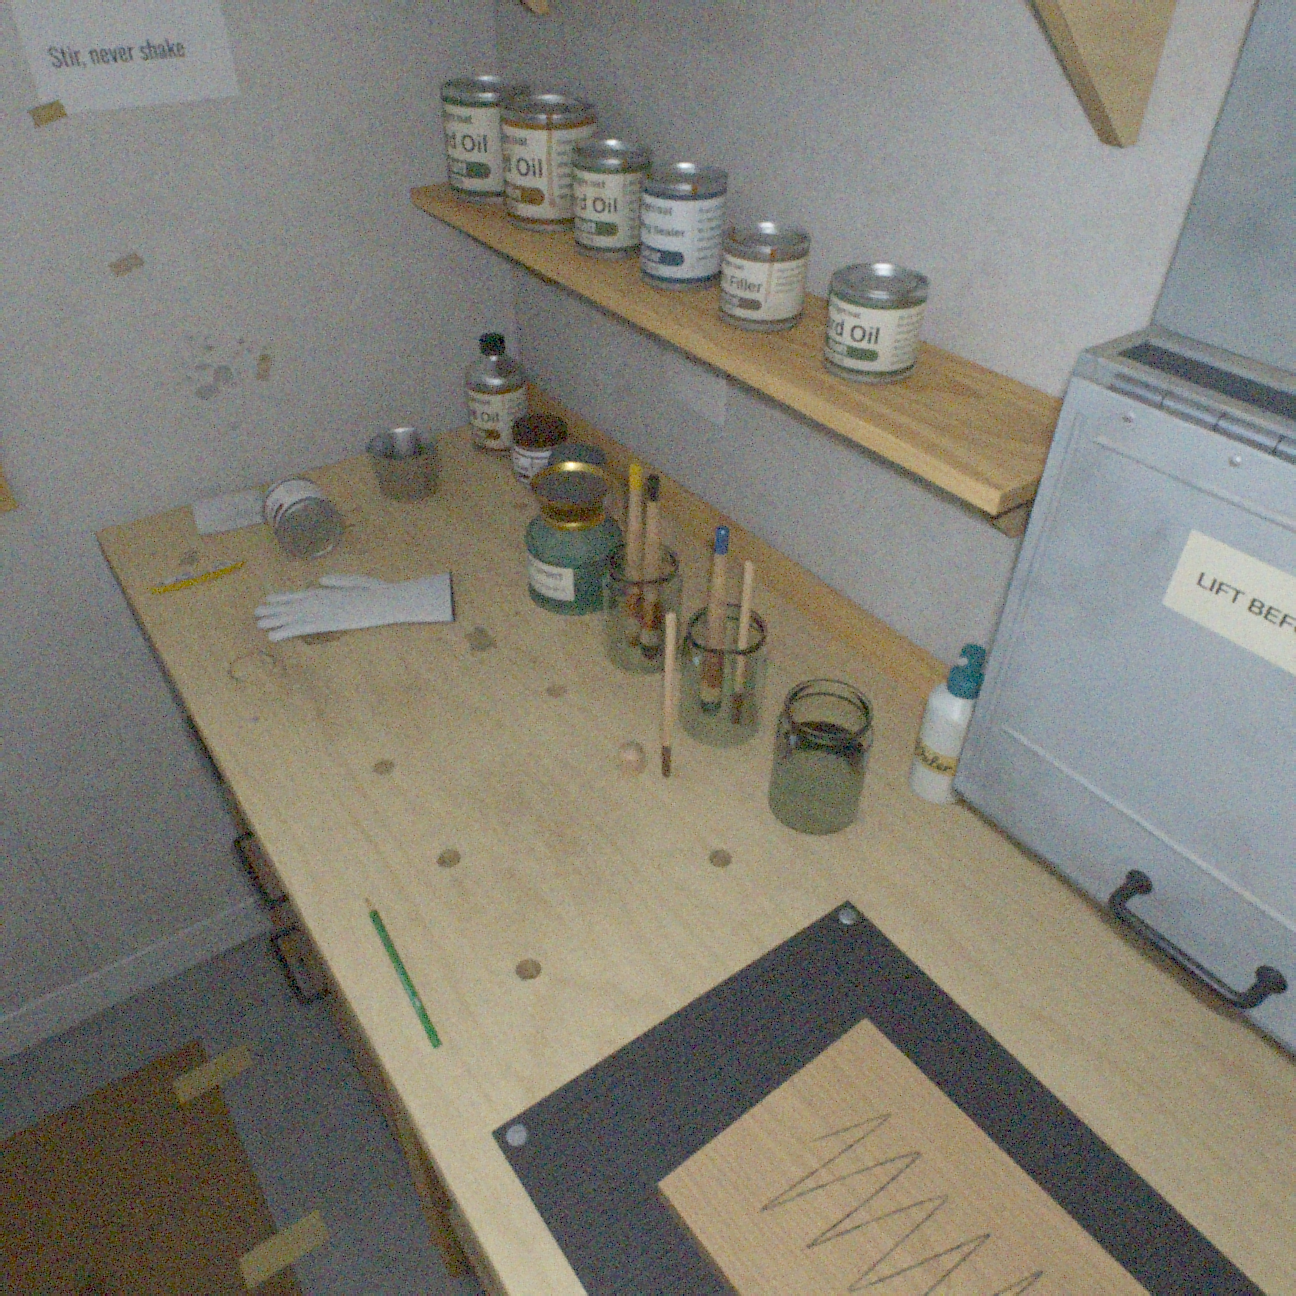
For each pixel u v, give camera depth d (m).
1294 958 0.595
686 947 0.838
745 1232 0.645
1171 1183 0.694
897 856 0.915
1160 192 0.711
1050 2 0.599
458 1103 0.733
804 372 0.866
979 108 0.801
